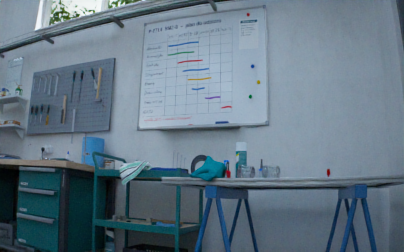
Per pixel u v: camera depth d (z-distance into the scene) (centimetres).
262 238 244.9
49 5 384.3
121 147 298.5
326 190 234.5
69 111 320.9
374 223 218.4
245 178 156.4
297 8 263.1
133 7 319.5
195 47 287.5
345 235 140.2
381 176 135.2
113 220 240.6
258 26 270.9
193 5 287.5
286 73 258.3
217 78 276.0
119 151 298.6
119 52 316.2
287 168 247.0
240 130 263.9
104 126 302.9
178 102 284.6
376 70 234.0
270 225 244.5
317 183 144.8
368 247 217.2
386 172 220.9
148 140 290.1
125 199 289.0
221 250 253.9
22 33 377.1
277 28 266.4
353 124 234.7
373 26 239.2
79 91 320.2
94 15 335.7
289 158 247.6
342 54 245.1
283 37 263.5
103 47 324.3
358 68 239.2
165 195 276.8
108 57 319.9
